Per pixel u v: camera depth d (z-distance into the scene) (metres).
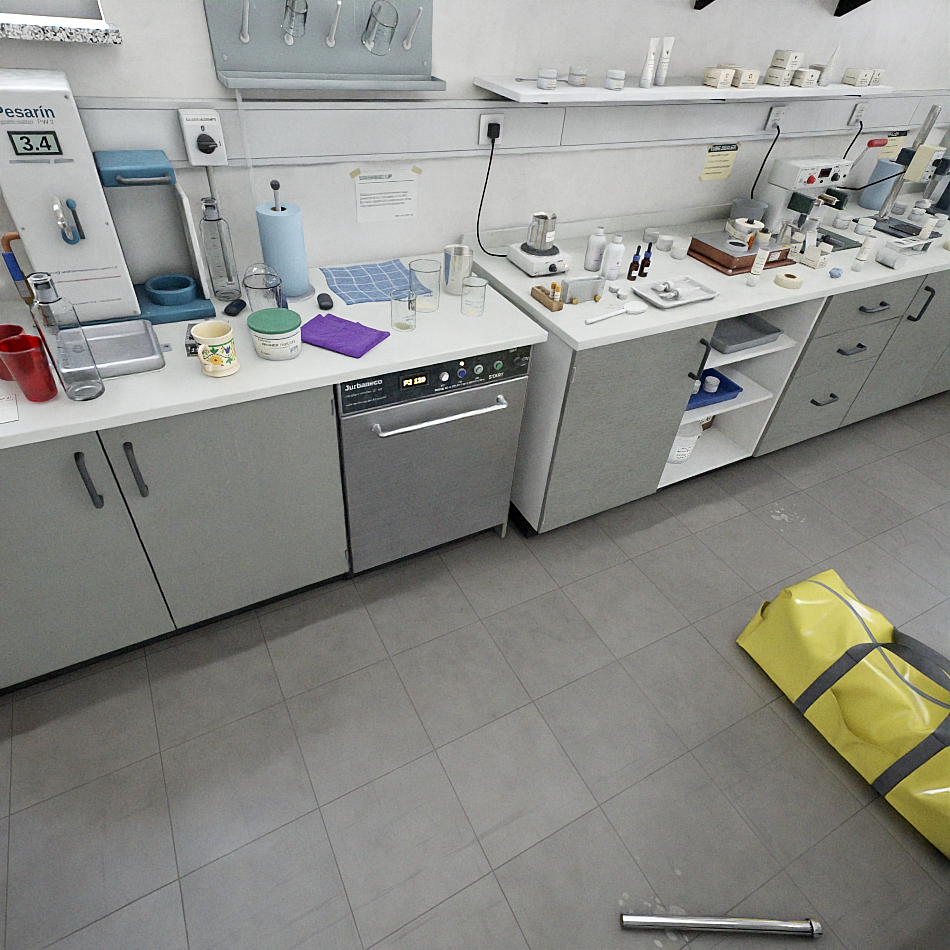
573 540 2.390
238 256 1.869
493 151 2.013
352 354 1.556
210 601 1.797
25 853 1.466
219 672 1.848
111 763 1.630
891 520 2.634
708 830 1.617
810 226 2.539
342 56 1.673
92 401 1.334
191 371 1.455
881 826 1.665
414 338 1.669
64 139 1.302
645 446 2.243
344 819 1.566
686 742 1.795
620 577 2.262
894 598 2.294
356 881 1.467
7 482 1.312
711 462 2.654
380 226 2.026
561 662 1.965
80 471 1.328
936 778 1.563
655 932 1.439
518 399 1.895
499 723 1.792
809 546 2.471
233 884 1.445
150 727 1.708
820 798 1.706
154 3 1.453
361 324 1.686
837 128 2.723
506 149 2.031
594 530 2.442
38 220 1.362
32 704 1.735
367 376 1.550
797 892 1.528
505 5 1.814
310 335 1.603
